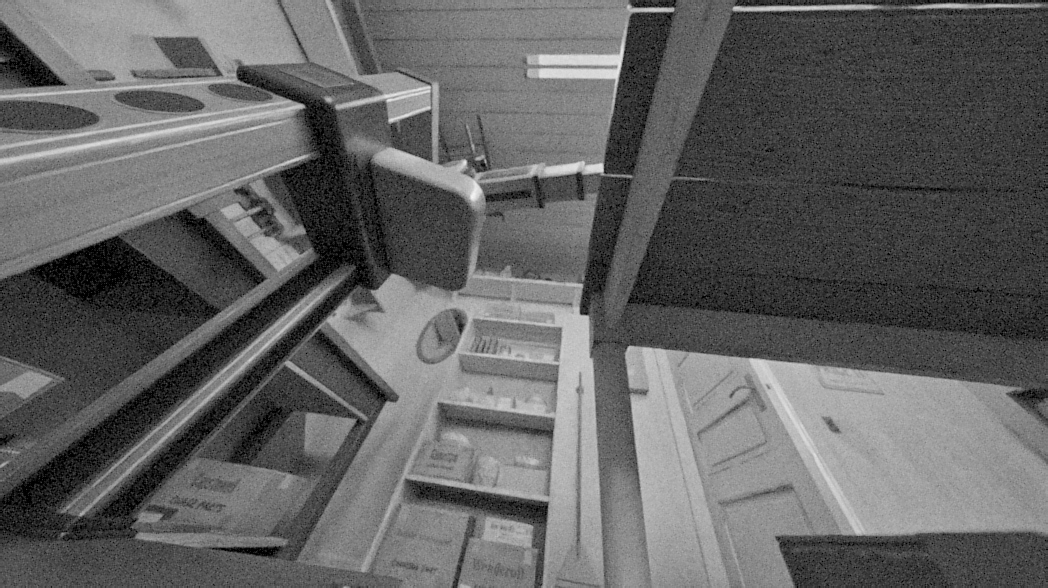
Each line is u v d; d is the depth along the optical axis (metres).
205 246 0.712
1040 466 1.626
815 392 1.980
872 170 0.354
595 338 0.491
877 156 0.343
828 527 0.848
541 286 2.520
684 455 1.650
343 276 0.608
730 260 0.484
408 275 0.739
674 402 1.902
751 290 0.528
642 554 0.288
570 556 1.282
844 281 0.491
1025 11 0.248
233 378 0.417
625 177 0.406
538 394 1.965
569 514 1.452
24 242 0.206
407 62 1.813
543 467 1.617
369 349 2.171
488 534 1.218
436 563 1.134
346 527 1.411
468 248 0.642
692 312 0.574
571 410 1.877
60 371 0.825
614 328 0.496
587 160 2.119
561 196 0.674
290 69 0.417
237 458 1.262
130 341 0.955
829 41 0.277
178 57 0.977
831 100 0.309
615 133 0.362
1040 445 1.683
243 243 0.758
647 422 1.816
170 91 0.308
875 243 0.426
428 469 1.398
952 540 0.129
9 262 0.203
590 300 0.610
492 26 1.630
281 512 1.070
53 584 0.178
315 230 0.571
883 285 0.484
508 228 2.685
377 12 1.651
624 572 0.276
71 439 0.324
